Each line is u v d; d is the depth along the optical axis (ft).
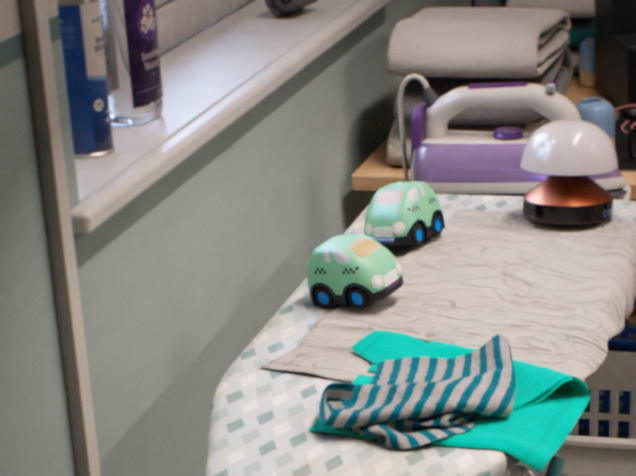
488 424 5.476
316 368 5.948
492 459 5.268
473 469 5.203
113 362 6.149
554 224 7.239
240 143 7.299
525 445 5.343
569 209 7.196
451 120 8.615
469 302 6.507
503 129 7.954
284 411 5.646
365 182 8.752
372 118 9.347
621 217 7.414
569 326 6.230
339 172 8.796
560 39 8.979
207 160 6.929
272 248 7.820
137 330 6.344
